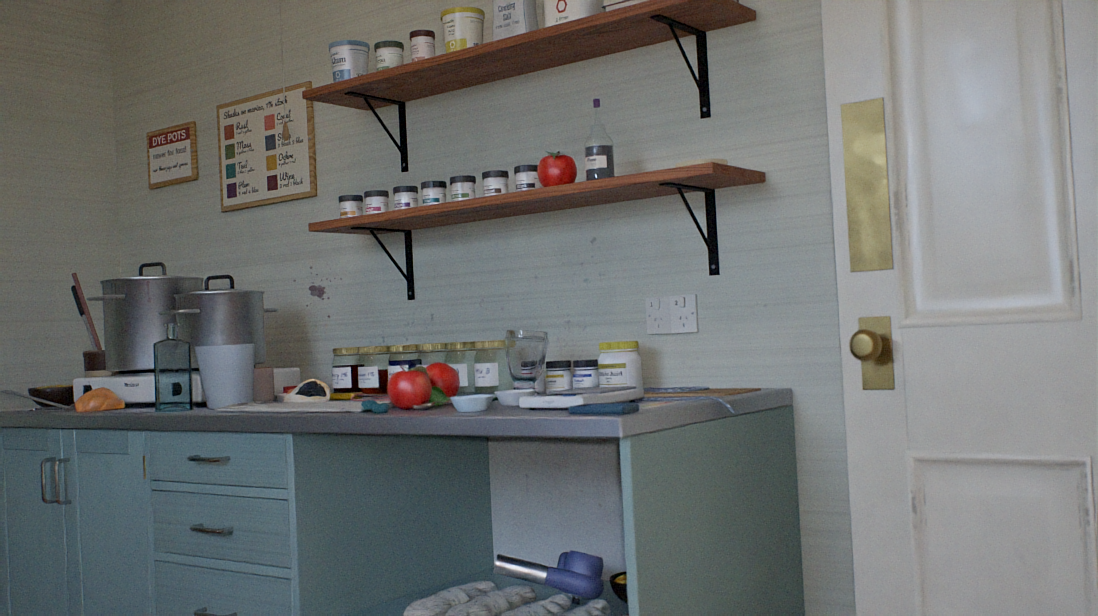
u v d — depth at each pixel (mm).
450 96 2557
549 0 2174
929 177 1744
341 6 2774
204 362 2518
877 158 1785
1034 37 1653
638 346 2171
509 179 2455
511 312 2455
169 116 3217
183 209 3181
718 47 2138
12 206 3119
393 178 2671
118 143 3377
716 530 1787
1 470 2687
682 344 2194
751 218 2100
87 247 3295
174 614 2266
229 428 2118
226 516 2159
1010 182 1670
